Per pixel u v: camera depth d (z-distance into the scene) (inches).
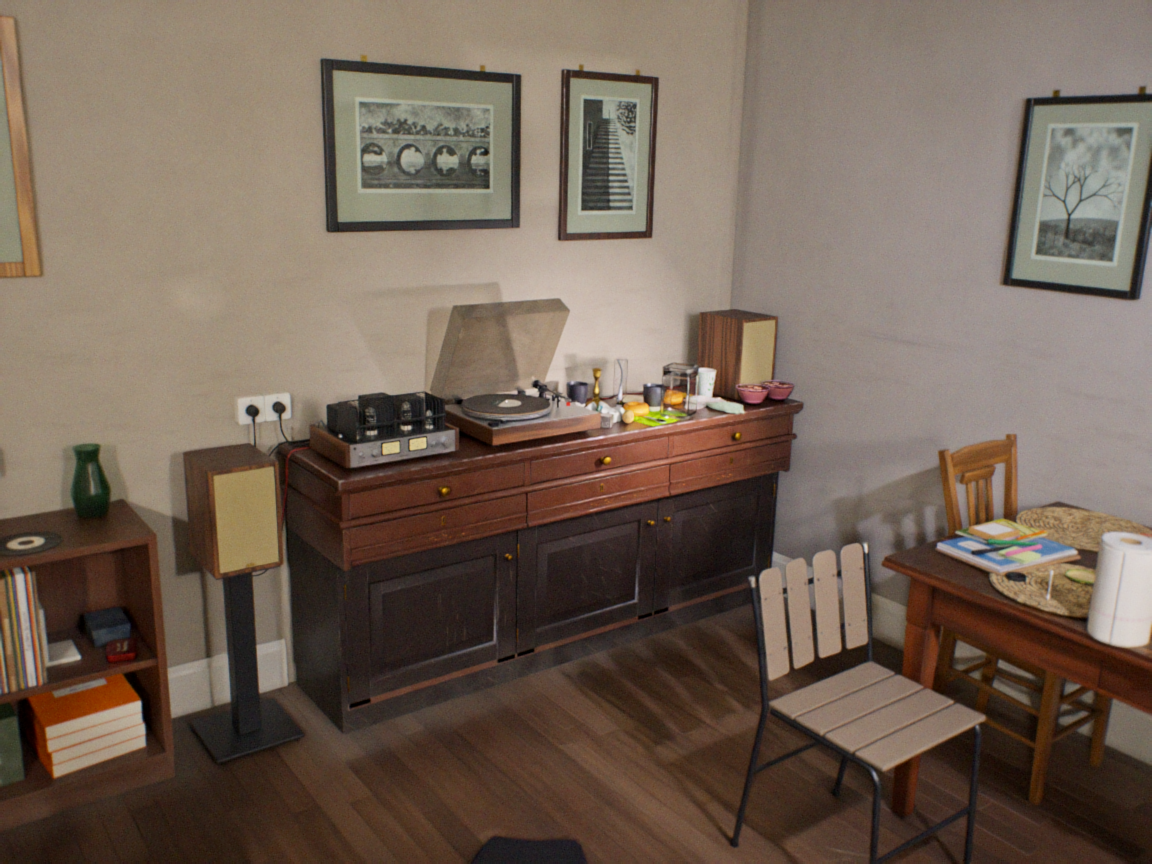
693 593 159.08
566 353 155.09
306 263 128.17
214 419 125.55
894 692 104.14
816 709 100.52
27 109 106.93
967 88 133.47
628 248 157.78
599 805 114.45
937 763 124.10
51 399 114.25
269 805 113.03
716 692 139.53
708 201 165.37
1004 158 130.63
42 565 116.84
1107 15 118.32
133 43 111.45
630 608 151.68
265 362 127.79
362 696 127.37
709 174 164.26
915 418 146.43
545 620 142.61
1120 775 122.55
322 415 133.83
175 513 125.20
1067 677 95.31
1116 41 117.89
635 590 151.91
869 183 147.58
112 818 110.19
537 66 141.54
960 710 100.98
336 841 107.39
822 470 161.59
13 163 106.46
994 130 131.23
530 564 138.66
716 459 152.53
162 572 125.82
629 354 162.48
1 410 111.54
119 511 116.78
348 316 133.00
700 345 164.04
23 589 104.30
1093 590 91.22
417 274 137.55
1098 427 125.35
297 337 129.55
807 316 160.02
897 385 148.17
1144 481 121.74
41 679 107.24
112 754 114.76
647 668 145.65
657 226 160.24
